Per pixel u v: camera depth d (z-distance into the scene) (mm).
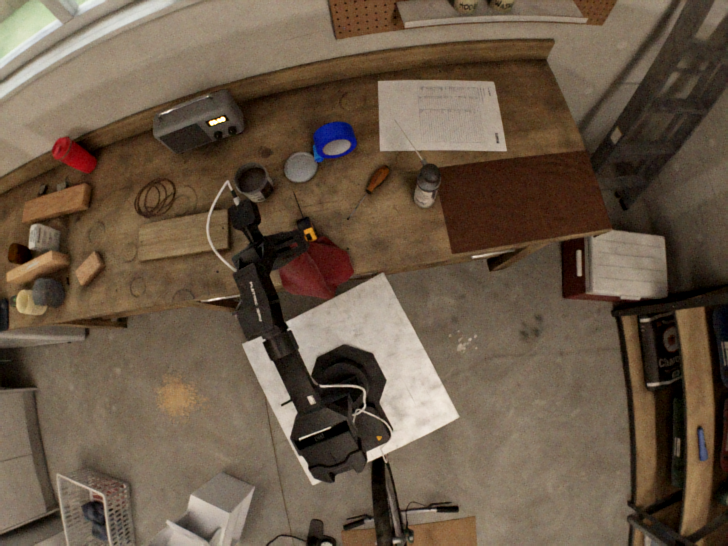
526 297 1770
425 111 1024
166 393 1840
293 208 1003
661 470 1416
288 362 547
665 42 804
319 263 957
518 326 1748
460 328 1774
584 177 946
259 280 543
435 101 1028
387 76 1059
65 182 1102
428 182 815
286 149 1040
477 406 1696
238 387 1815
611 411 1611
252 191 968
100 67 788
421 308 1810
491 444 1652
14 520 1294
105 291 1015
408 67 1048
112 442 1811
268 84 1032
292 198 1009
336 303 1018
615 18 827
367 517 1590
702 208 1327
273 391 988
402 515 1595
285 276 942
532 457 1616
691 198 1395
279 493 1693
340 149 1002
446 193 972
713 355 1124
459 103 1020
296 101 1069
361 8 791
